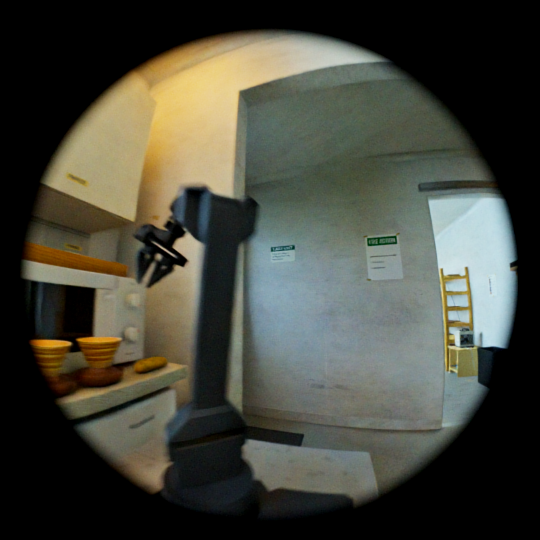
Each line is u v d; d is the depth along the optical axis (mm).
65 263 474
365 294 1931
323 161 2135
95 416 387
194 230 243
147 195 1018
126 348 588
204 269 232
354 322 1928
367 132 1714
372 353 1843
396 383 1744
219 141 921
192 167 948
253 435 1698
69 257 484
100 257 948
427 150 1852
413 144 1799
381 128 1655
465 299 3324
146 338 896
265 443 456
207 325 238
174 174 978
